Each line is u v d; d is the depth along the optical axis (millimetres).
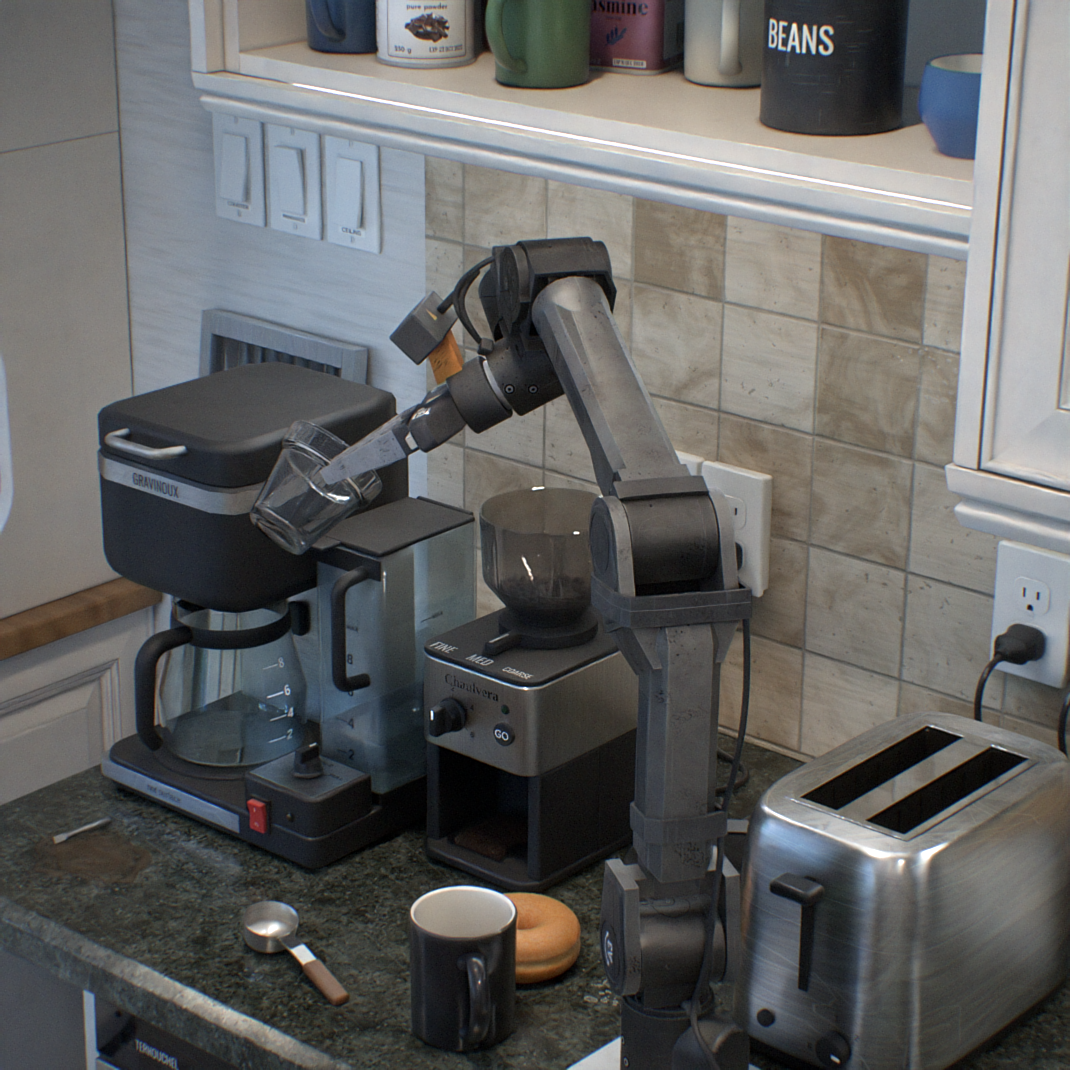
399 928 2110
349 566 2186
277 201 2670
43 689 2883
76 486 2874
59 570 2884
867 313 2234
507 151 2067
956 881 1852
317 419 2206
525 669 2106
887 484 2267
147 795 2305
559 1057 1933
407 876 2192
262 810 2197
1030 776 1946
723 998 2014
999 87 1705
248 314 2752
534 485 2539
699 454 2394
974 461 1792
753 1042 1932
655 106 2060
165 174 2778
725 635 1719
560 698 2112
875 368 2243
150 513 2208
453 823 2226
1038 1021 1990
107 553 2266
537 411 2511
